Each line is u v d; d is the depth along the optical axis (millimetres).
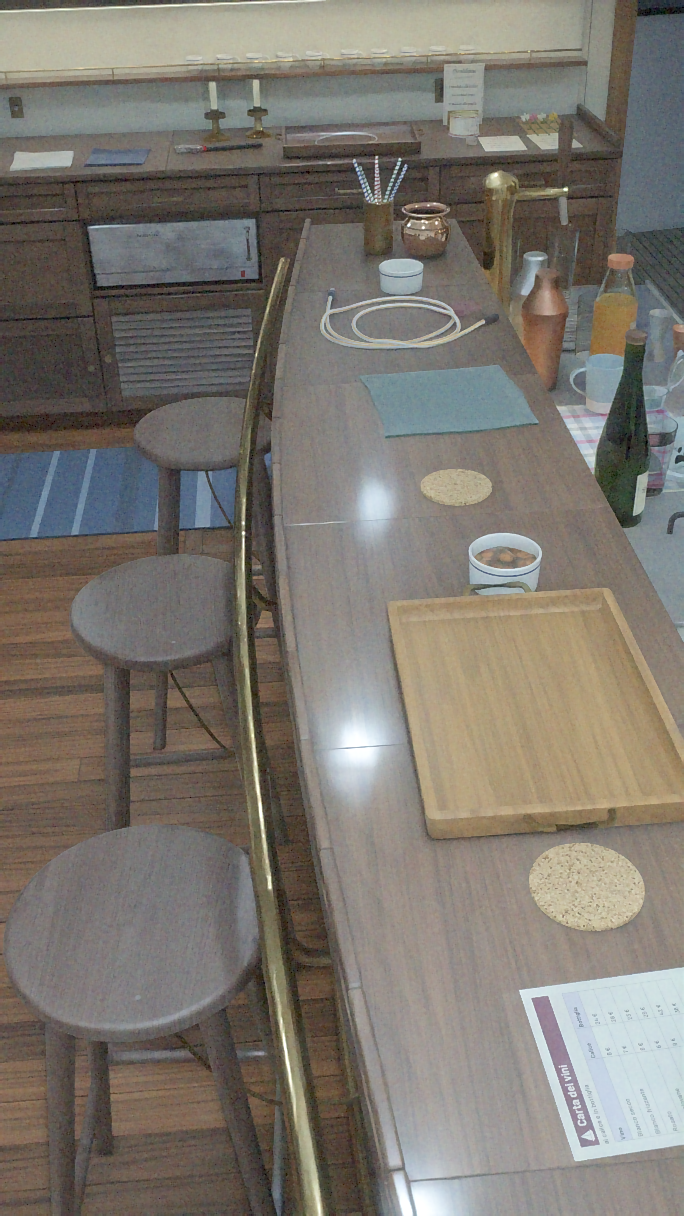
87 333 4162
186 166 3899
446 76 4176
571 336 2560
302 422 1863
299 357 2085
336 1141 2021
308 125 4185
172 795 2745
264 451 2540
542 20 4241
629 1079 889
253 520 2621
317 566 1506
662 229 6300
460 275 2431
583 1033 923
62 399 4292
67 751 2884
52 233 3964
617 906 1022
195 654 1911
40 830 2660
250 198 3950
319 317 2248
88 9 4112
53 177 3856
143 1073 2139
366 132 4202
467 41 4261
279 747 2877
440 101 4358
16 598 3457
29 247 3990
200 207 3954
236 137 4233
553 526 1575
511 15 4225
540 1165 835
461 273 2442
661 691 1277
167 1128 2049
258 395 2102
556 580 1465
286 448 1788
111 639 1944
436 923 1019
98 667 3166
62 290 4079
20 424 4406
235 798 2732
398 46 4252
